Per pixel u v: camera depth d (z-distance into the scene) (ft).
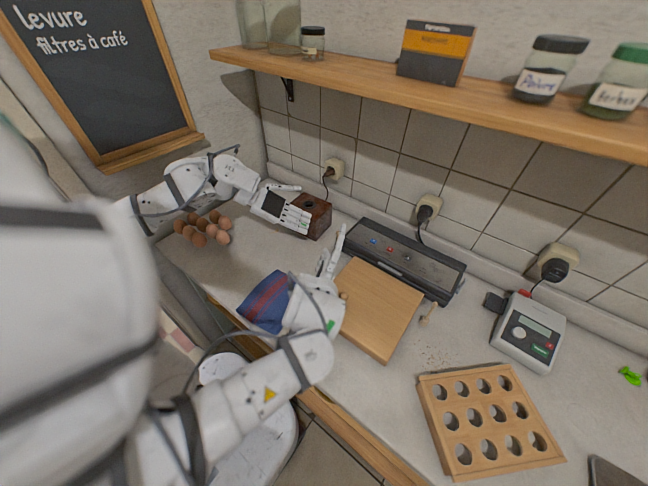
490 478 1.577
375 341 2.030
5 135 0.472
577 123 1.200
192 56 2.428
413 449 1.666
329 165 2.919
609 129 1.157
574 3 1.356
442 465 1.590
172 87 2.375
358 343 2.043
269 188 2.356
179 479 0.872
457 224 2.523
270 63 1.910
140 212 1.723
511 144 1.880
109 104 2.071
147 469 0.873
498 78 1.712
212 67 2.618
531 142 1.803
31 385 0.357
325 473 3.736
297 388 1.166
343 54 2.206
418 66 1.629
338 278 2.452
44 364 0.356
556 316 2.137
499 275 2.488
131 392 0.495
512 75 1.662
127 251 0.435
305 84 2.650
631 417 1.819
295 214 2.416
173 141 2.543
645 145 1.046
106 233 0.433
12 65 1.636
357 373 1.982
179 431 0.955
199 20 2.344
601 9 1.316
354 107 2.466
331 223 3.160
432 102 1.399
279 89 2.895
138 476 0.856
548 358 1.953
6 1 1.496
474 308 2.405
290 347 1.202
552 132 1.173
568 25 1.409
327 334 1.353
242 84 2.967
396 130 2.345
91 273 0.394
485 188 2.168
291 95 2.812
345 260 2.782
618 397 1.907
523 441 1.603
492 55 1.665
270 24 2.495
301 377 1.156
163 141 2.504
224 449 0.982
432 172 2.370
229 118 3.028
